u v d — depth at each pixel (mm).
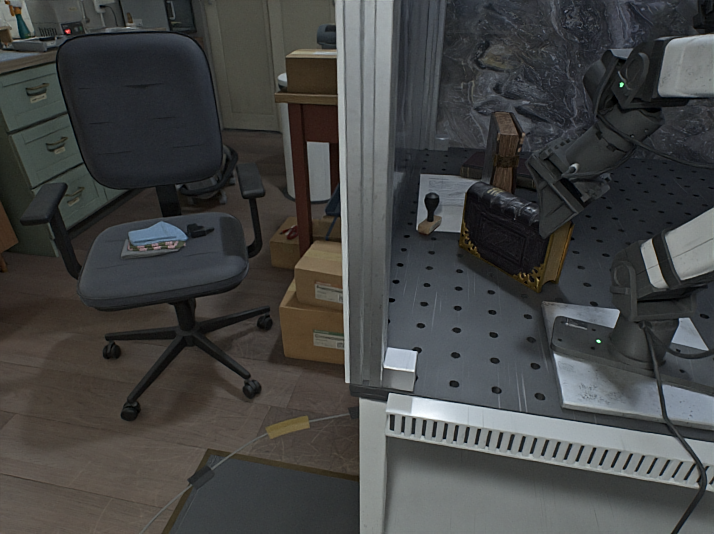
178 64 1445
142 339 1678
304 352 1686
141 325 1874
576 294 747
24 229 2260
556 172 651
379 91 394
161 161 1550
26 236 2282
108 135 1474
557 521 973
